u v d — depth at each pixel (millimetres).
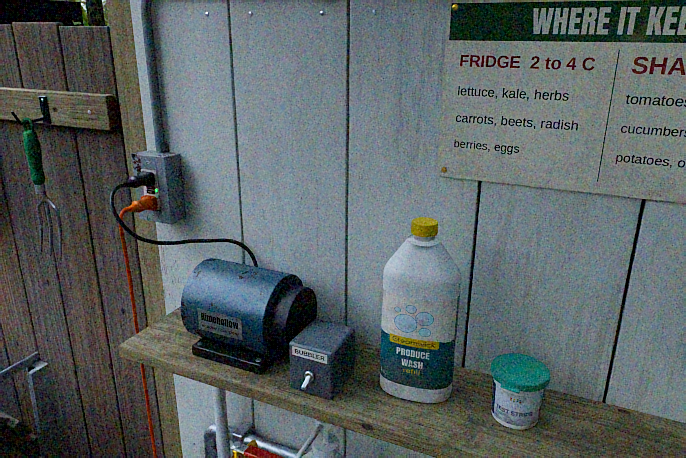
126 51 968
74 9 2300
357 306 905
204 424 1164
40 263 1378
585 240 720
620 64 640
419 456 945
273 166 891
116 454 1495
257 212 933
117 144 1141
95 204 1226
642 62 630
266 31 823
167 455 1281
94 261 1289
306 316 853
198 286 848
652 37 619
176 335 940
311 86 819
